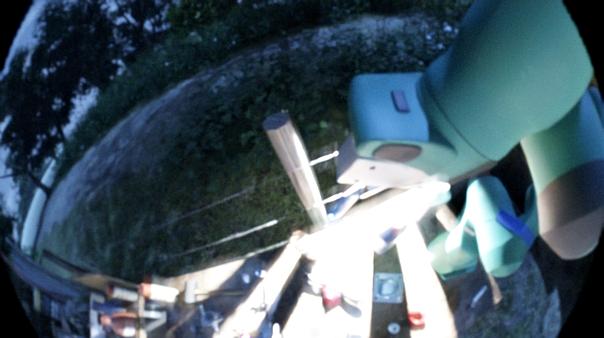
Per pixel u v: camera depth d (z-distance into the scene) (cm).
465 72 7.0
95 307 46.5
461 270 46.6
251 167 220.5
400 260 58.0
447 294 44.3
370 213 73.0
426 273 51.8
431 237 58.9
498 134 6.7
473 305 36.0
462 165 9.5
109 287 55.3
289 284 63.5
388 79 11.9
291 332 51.7
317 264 65.9
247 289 64.4
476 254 33.8
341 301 55.1
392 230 47.6
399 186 19.6
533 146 7.0
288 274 66.1
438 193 49.5
